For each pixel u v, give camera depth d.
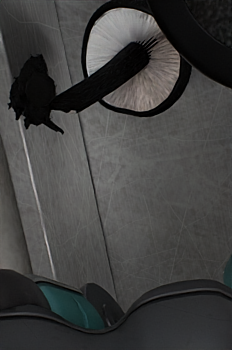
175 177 0.588
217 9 0.254
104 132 0.600
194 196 0.586
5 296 0.214
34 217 0.567
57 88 0.584
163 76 0.529
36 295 0.222
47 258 0.572
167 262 0.609
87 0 0.577
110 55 0.547
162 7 0.259
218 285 0.208
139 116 0.540
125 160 0.599
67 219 0.587
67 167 0.590
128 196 0.607
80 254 0.598
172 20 0.259
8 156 0.561
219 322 0.199
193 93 0.565
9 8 0.546
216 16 0.255
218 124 0.564
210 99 0.561
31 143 0.558
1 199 0.567
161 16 0.260
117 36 0.537
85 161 0.608
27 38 0.559
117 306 0.262
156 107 0.532
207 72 0.262
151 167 0.593
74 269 0.592
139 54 0.526
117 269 0.628
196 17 0.257
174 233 0.600
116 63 0.507
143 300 0.208
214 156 0.572
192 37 0.259
